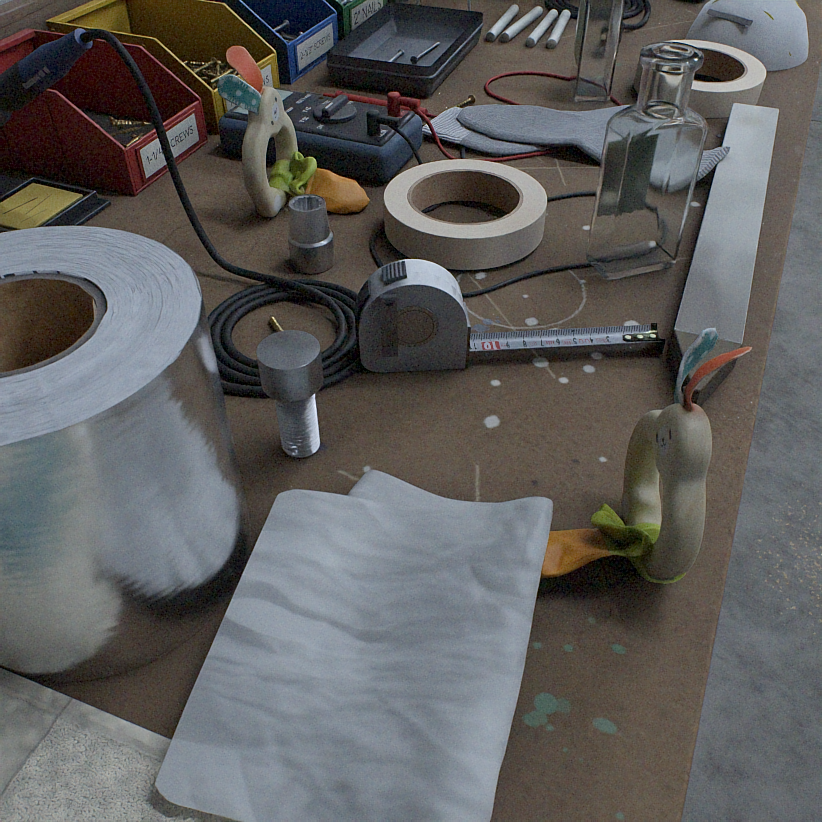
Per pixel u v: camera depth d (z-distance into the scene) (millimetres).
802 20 814
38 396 262
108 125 701
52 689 331
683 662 338
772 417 1761
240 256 570
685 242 580
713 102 723
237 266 560
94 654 323
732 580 1452
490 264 549
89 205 610
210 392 309
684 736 315
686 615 355
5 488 257
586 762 308
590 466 420
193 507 313
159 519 299
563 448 430
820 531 1532
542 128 693
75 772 304
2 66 683
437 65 759
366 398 460
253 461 424
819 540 1516
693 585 366
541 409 452
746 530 1534
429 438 436
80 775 303
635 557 356
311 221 529
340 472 418
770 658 1339
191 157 683
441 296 440
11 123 635
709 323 478
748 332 503
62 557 283
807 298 2085
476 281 545
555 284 542
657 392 462
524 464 422
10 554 277
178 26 783
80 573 291
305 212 525
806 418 1758
